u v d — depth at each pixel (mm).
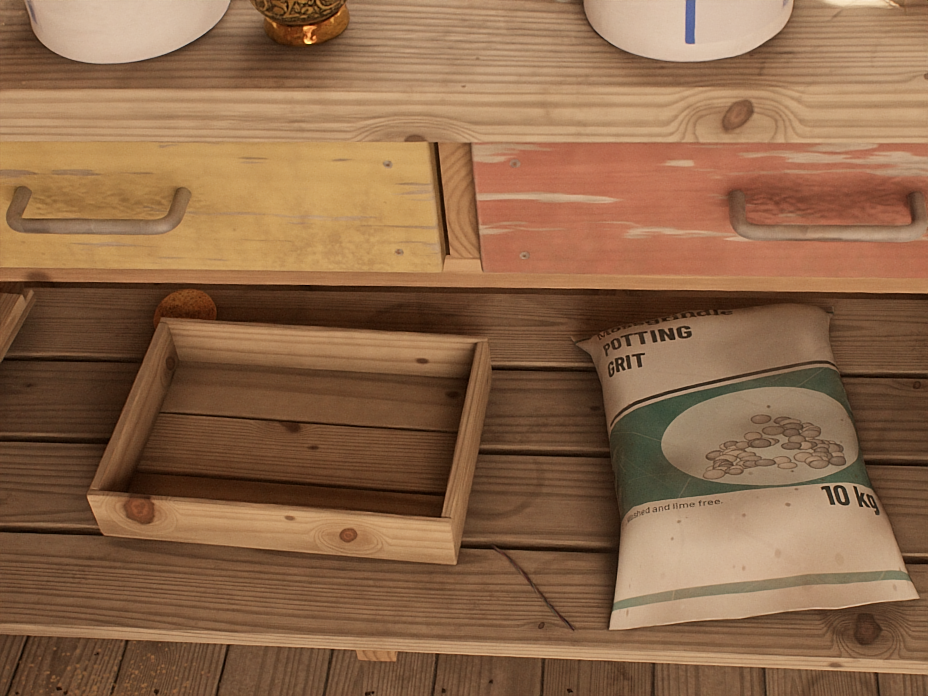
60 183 976
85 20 898
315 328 1650
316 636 1451
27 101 914
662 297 1744
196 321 1672
